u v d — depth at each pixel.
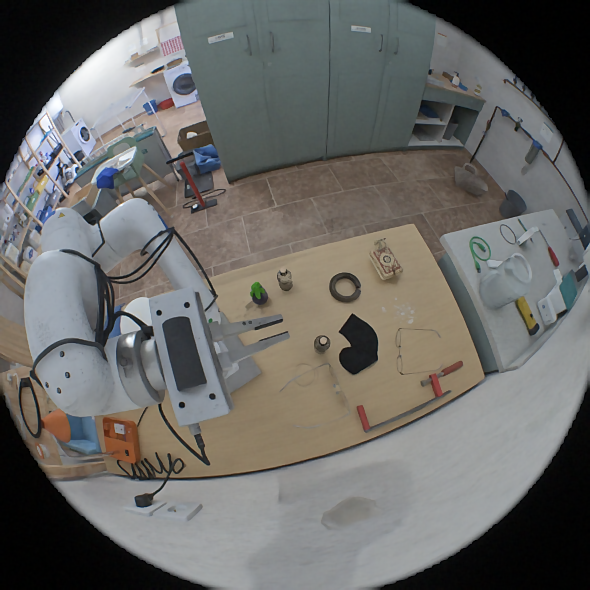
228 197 1.999
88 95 2.115
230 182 2.080
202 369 0.198
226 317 0.660
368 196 1.918
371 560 0.107
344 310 0.650
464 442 0.285
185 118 2.845
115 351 0.169
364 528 0.177
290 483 0.397
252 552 0.160
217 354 0.217
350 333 0.621
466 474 0.191
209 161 2.075
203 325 0.228
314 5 0.672
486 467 0.176
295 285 0.687
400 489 0.243
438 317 0.622
